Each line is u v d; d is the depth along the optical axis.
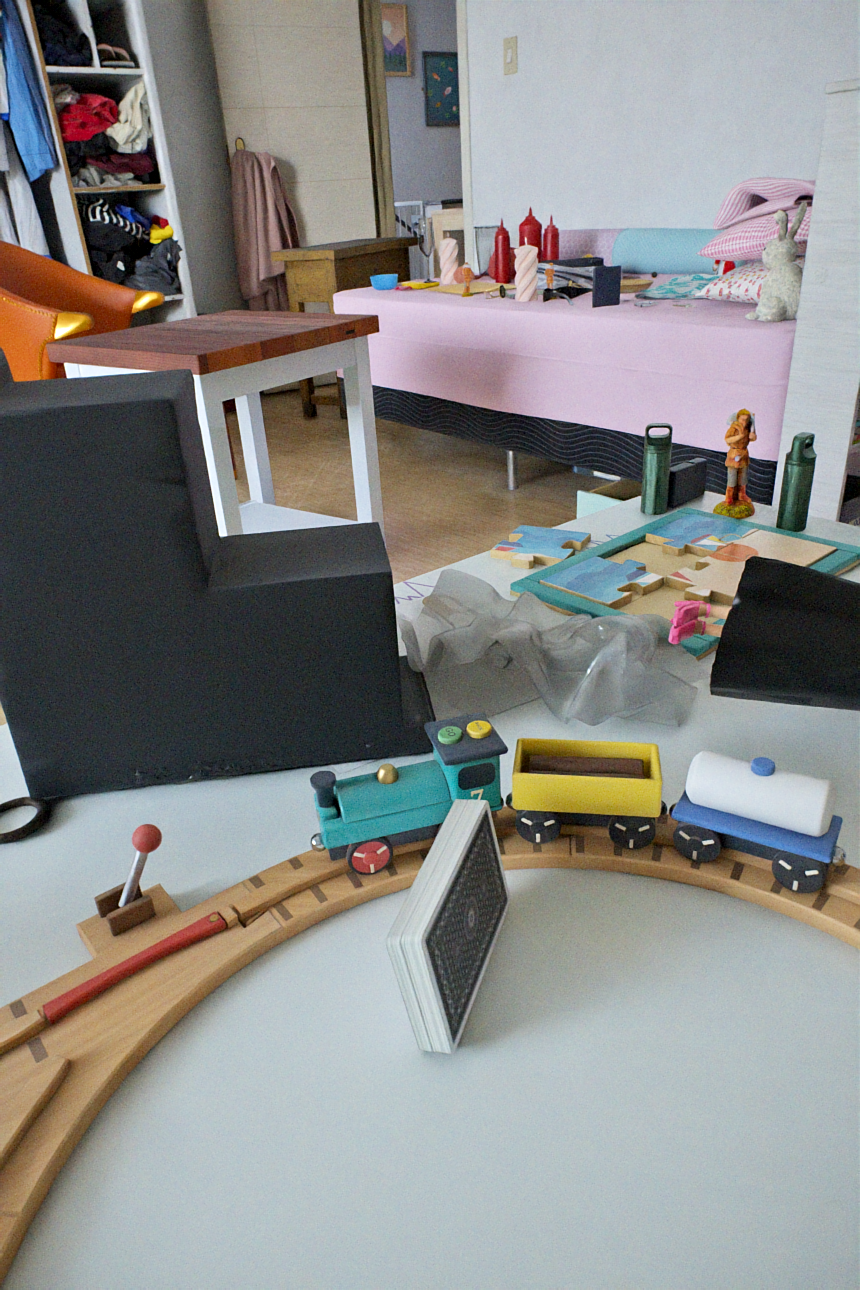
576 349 2.419
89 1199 0.299
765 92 2.769
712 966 0.369
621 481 2.526
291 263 3.685
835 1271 0.267
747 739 0.514
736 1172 0.294
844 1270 0.267
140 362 1.788
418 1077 0.332
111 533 0.435
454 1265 0.274
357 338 2.070
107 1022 0.352
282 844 0.455
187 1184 0.301
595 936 0.388
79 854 0.458
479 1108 0.319
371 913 0.408
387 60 6.250
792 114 2.728
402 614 0.692
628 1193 0.290
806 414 1.971
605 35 3.127
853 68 2.560
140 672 0.470
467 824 0.370
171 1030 0.357
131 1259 0.282
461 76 3.678
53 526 0.430
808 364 1.930
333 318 2.060
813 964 0.368
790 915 0.390
